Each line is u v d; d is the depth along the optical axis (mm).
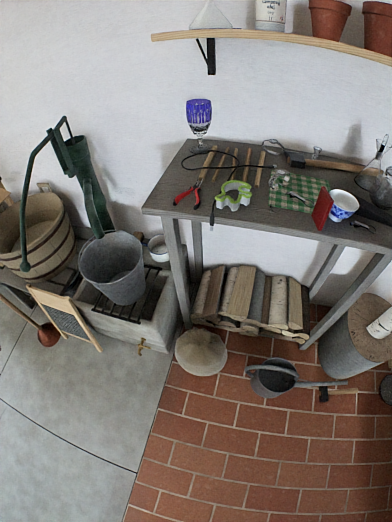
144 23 555
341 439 1005
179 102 777
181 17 527
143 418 1175
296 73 594
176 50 622
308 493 843
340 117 657
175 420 1167
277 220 563
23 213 721
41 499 813
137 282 1058
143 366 1372
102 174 1142
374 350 932
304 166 692
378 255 666
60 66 703
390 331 889
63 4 493
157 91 756
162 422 1161
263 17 399
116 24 563
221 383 1291
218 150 804
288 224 553
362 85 545
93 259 1102
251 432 1102
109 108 842
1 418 1099
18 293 1483
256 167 721
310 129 730
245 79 657
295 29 484
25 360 1375
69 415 1166
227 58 614
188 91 736
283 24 409
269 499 854
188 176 700
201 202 617
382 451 901
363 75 518
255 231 1202
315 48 511
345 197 544
